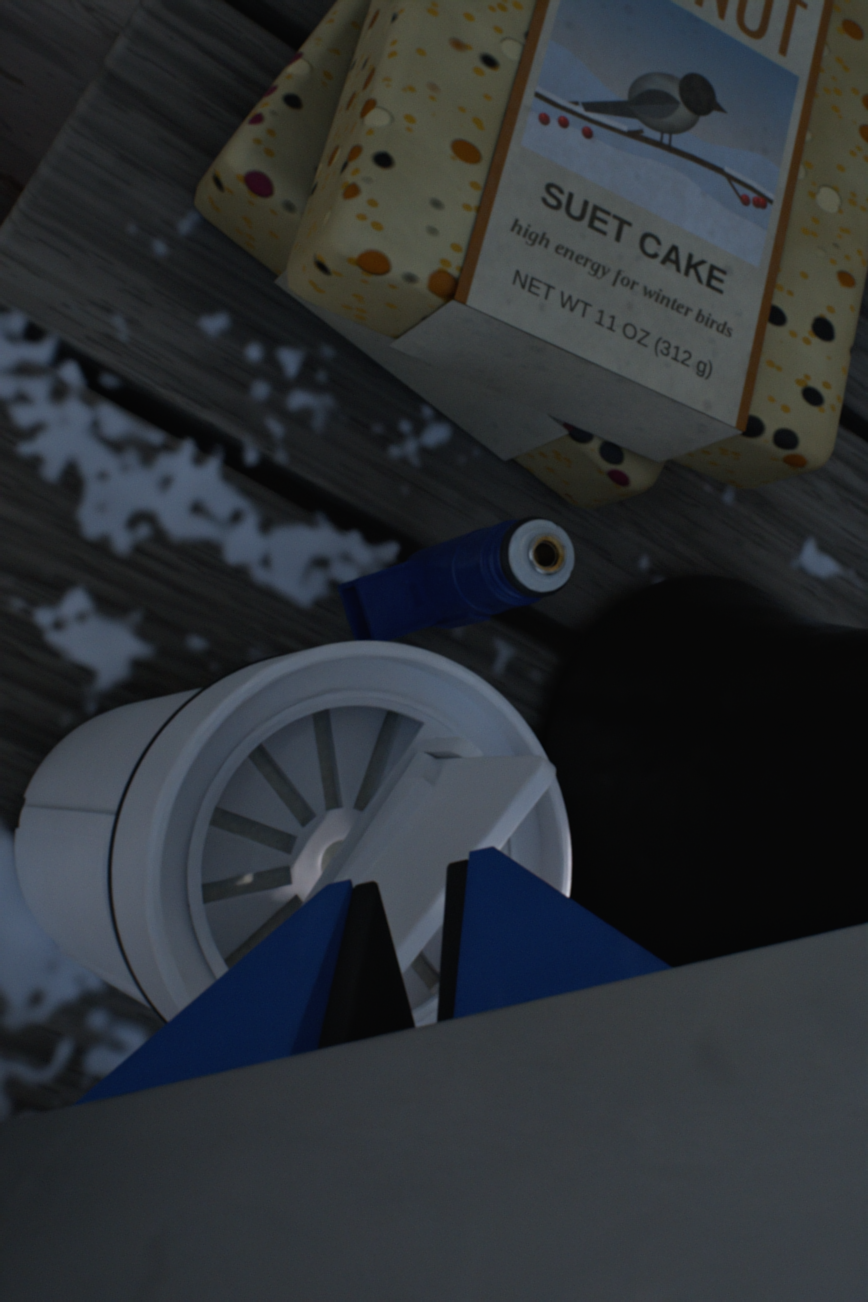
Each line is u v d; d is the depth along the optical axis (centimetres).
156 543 28.4
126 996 26.9
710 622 31.1
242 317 29.9
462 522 31.6
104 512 28.0
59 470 27.7
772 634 29.8
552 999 5.2
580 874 29.6
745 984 5.0
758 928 26.5
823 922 25.4
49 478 27.6
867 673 26.8
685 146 27.9
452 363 27.7
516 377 27.7
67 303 28.2
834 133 29.8
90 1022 26.6
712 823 28.3
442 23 25.7
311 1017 8.9
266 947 10.1
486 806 15.7
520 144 26.1
